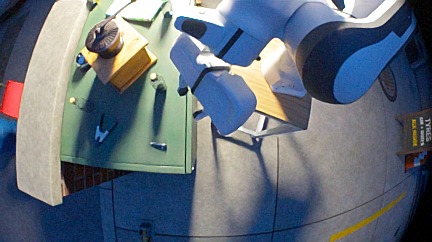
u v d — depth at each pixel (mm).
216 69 257
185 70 305
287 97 627
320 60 125
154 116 514
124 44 441
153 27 571
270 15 164
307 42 137
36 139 453
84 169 671
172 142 499
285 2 147
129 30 450
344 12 238
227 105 255
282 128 785
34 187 422
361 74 106
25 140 454
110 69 429
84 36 583
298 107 619
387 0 68
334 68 116
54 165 458
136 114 517
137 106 521
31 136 456
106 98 530
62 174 519
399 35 71
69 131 515
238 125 260
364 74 105
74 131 515
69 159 498
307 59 137
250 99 244
